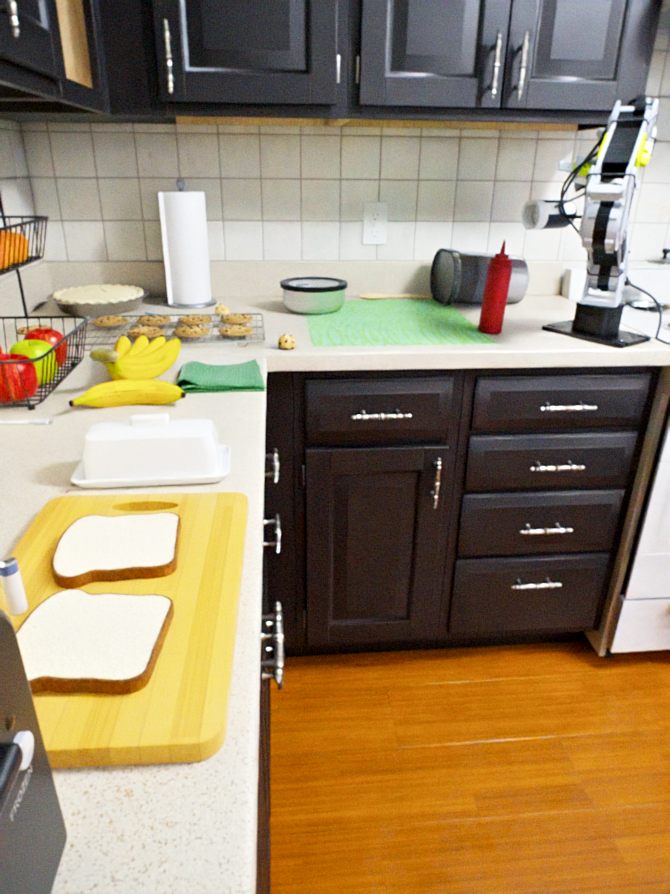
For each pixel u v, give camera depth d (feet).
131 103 4.470
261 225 5.828
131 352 3.709
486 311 4.706
